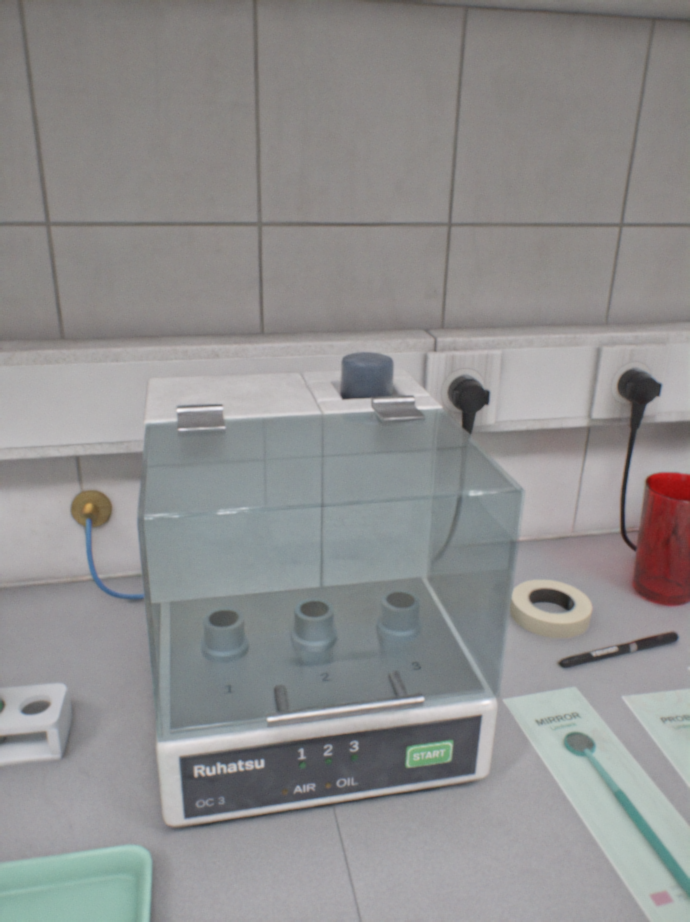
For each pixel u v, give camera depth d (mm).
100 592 836
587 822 565
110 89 680
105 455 810
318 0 687
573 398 849
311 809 572
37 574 847
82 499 816
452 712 551
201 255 751
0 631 767
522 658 746
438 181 772
